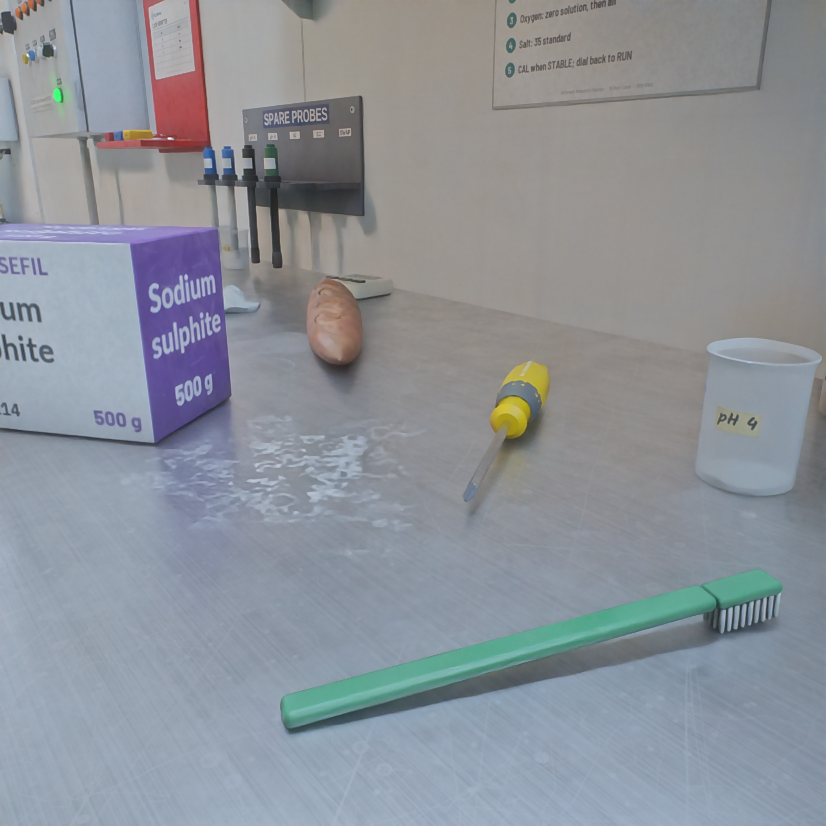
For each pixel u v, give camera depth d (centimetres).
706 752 21.5
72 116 151.3
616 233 71.0
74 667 25.1
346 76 99.9
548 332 74.1
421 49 87.2
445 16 83.1
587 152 71.7
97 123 152.4
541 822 19.2
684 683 24.3
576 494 38.1
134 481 39.8
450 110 85.5
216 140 134.9
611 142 69.4
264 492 38.4
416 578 30.5
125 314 42.4
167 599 29.1
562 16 70.6
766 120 57.9
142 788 20.3
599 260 73.2
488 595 29.3
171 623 27.5
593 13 67.9
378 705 23.4
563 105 72.8
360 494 38.2
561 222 76.0
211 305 49.9
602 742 21.9
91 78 149.6
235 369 61.2
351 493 38.3
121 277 41.7
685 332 67.3
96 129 152.6
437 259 92.7
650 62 64.4
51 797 20.0
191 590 29.7
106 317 42.8
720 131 61.0
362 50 96.0
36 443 45.2
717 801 19.8
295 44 108.1
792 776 20.6
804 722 22.6
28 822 19.2
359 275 97.3
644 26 64.2
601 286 73.6
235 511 36.4
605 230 71.9
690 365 62.0
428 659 24.1
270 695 23.8
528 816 19.4
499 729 22.4
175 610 28.3
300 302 90.1
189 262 46.8
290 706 22.4
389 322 78.8
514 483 39.4
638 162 67.6
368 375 59.4
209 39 129.1
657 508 36.6
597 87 69.1
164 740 22.0
